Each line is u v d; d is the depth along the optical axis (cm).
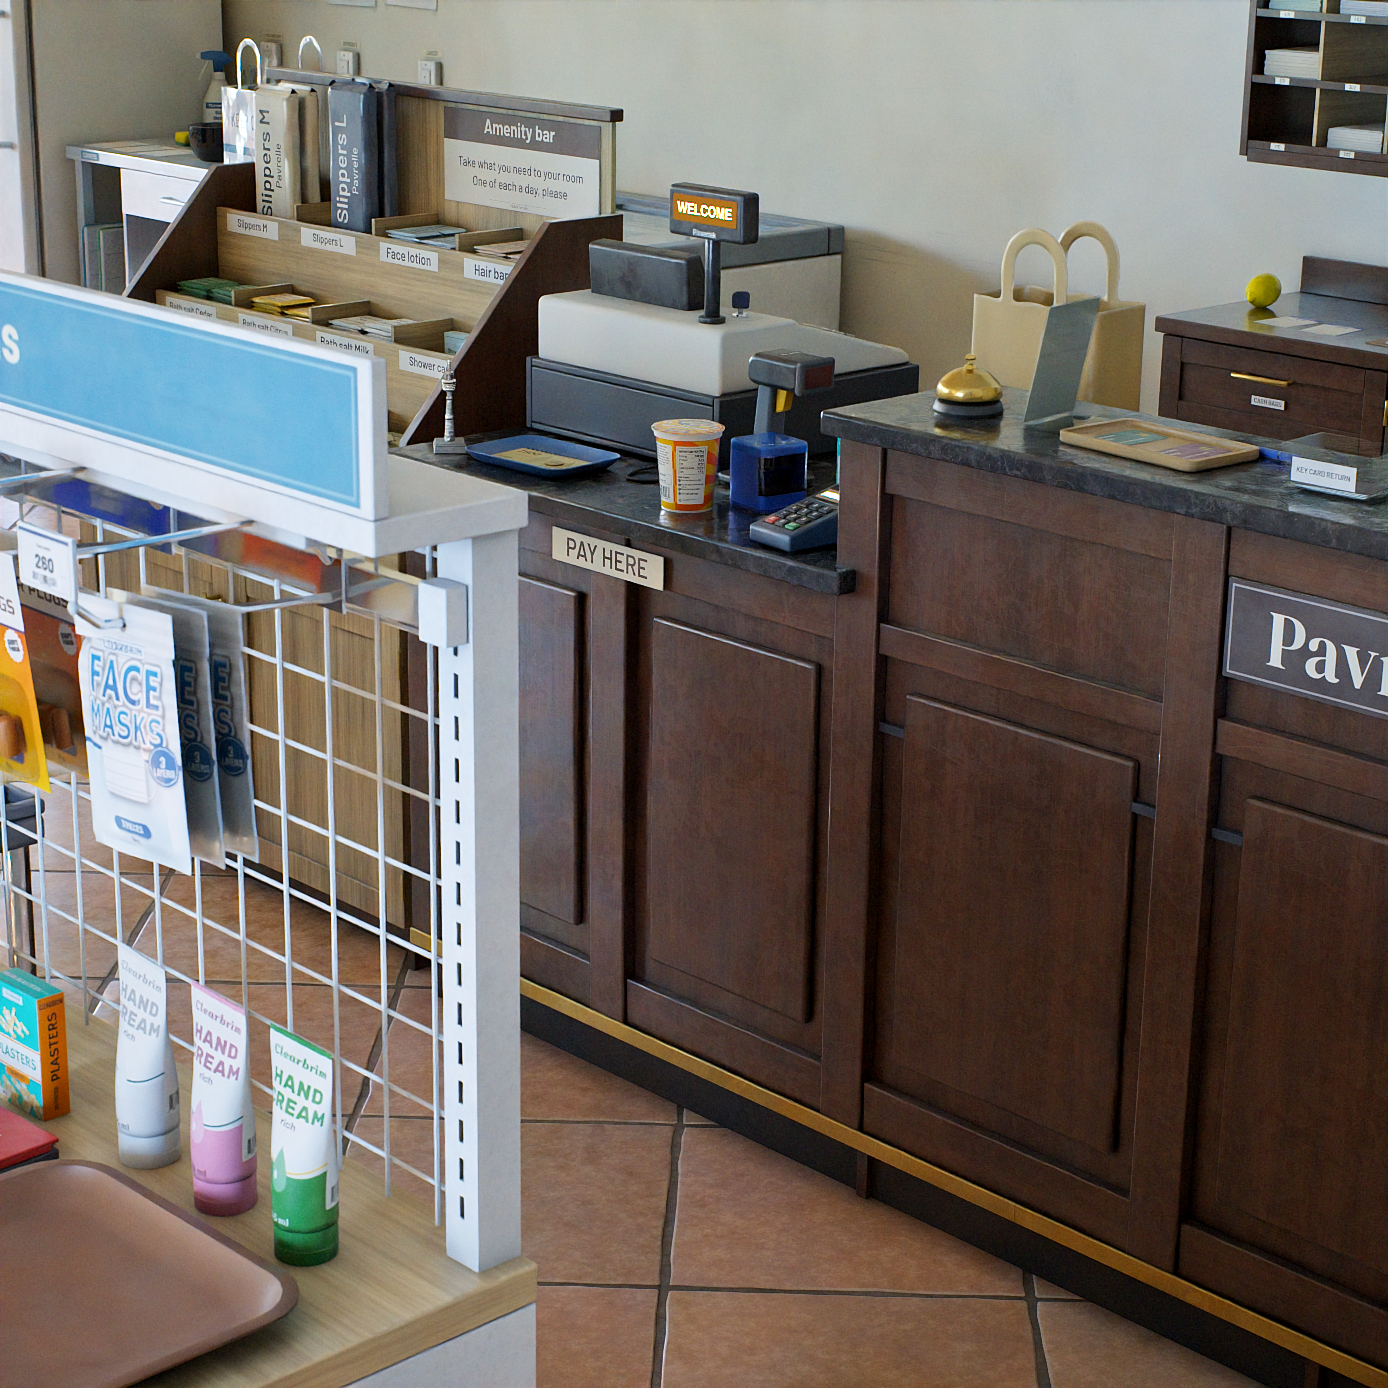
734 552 352.3
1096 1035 329.4
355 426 148.0
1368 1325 308.0
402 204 472.7
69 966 440.2
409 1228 173.4
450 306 445.5
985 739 333.1
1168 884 315.7
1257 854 307.1
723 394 387.3
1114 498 304.1
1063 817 326.6
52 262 763.1
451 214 463.8
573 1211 365.6
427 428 417.5
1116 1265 332.3
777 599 353.8
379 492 148.5
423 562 405.0
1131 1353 333.8
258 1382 156.3
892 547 339.9
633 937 389.9
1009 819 332.8
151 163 724.8
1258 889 307.9
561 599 385.5
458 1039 165.0
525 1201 368.0
